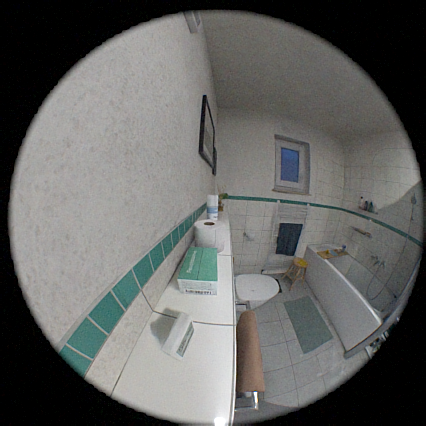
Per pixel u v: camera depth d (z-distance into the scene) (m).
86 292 0.055
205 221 0.449
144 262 0.169
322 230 1.463
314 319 0.725
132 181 0.143
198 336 0.131
